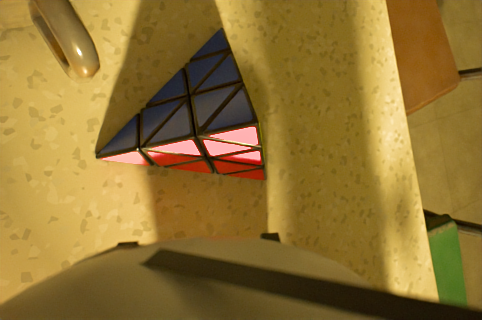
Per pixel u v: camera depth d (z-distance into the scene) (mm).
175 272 55
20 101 213
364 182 320
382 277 318
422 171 1349
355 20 336
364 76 333
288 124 292
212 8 273
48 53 222
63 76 224
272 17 296
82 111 227
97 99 232
